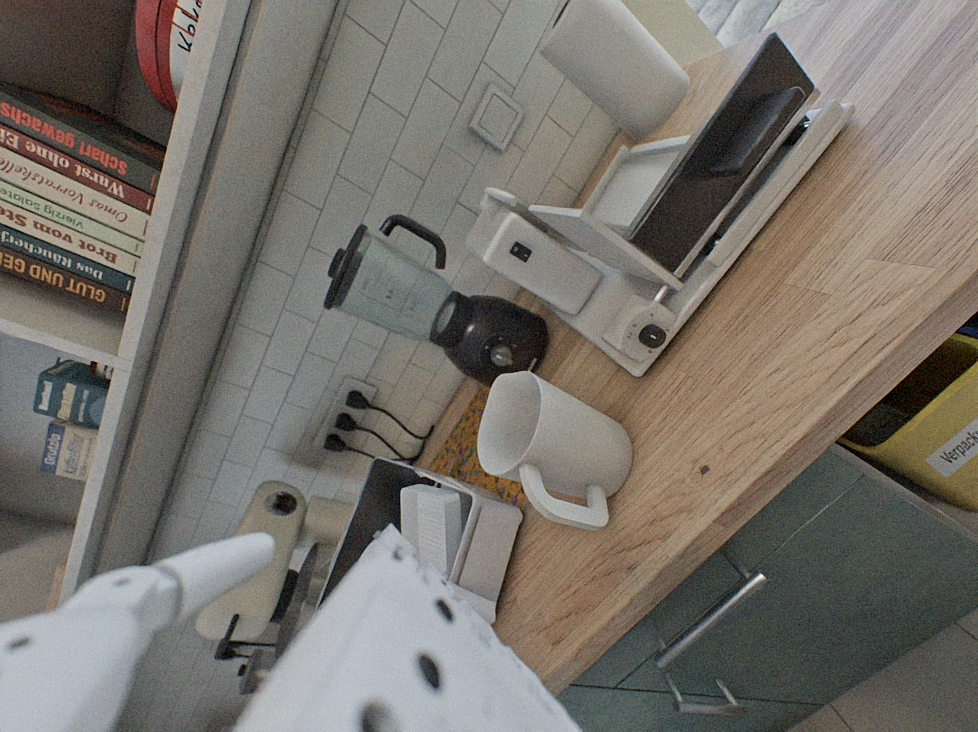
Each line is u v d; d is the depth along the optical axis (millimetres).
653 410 386
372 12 577
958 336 437
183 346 582
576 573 388
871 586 489
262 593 627
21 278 471
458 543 467
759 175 365
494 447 418
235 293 717
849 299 273
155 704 1281
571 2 504
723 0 2183
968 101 259
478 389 738
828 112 313
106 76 533
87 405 646
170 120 591
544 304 660
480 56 627
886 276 260
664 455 354
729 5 2108
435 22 596
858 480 365
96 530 574
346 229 711
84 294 459
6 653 50
